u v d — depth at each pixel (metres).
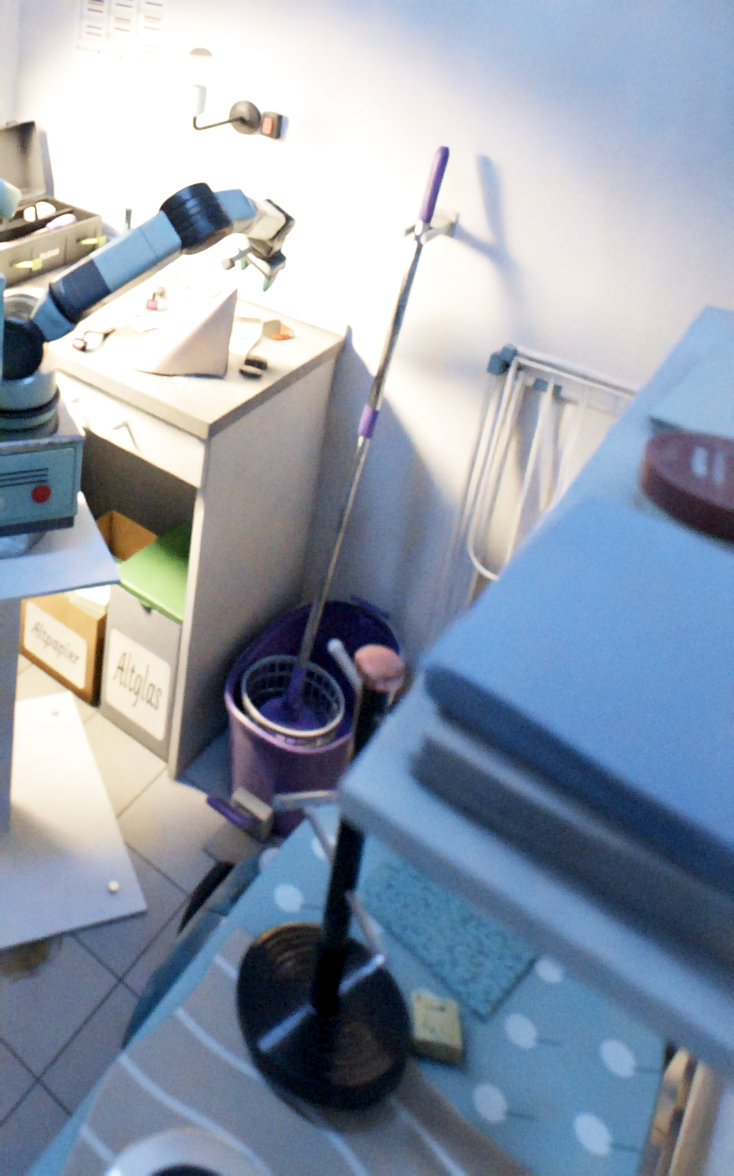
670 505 0.654
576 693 0.470
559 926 0.419
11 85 2.794
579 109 1.864
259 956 0.936
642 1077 0.882
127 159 2.592
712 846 0.409
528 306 1.988
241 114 2.317
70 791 2.094
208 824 2.057
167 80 2.466
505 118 1.954
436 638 2.250
